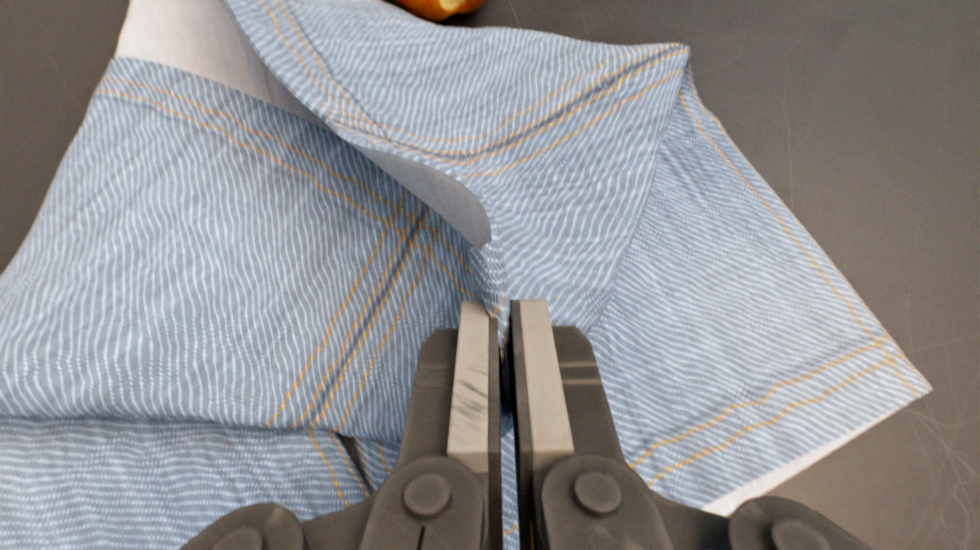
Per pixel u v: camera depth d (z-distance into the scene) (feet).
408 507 0.164
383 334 0.420
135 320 0.390
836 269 0.490
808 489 0.416
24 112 0.609
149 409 0.374
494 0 0.668
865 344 0.456
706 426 0.431
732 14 0.645
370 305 0.431
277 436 0.433
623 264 0.480
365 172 0.474
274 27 0.437
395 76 0.492
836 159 0.549
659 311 0.469
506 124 0.476
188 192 0.458
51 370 0.360
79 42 0.656
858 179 0.538
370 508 0.188
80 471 0.400
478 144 0.472
